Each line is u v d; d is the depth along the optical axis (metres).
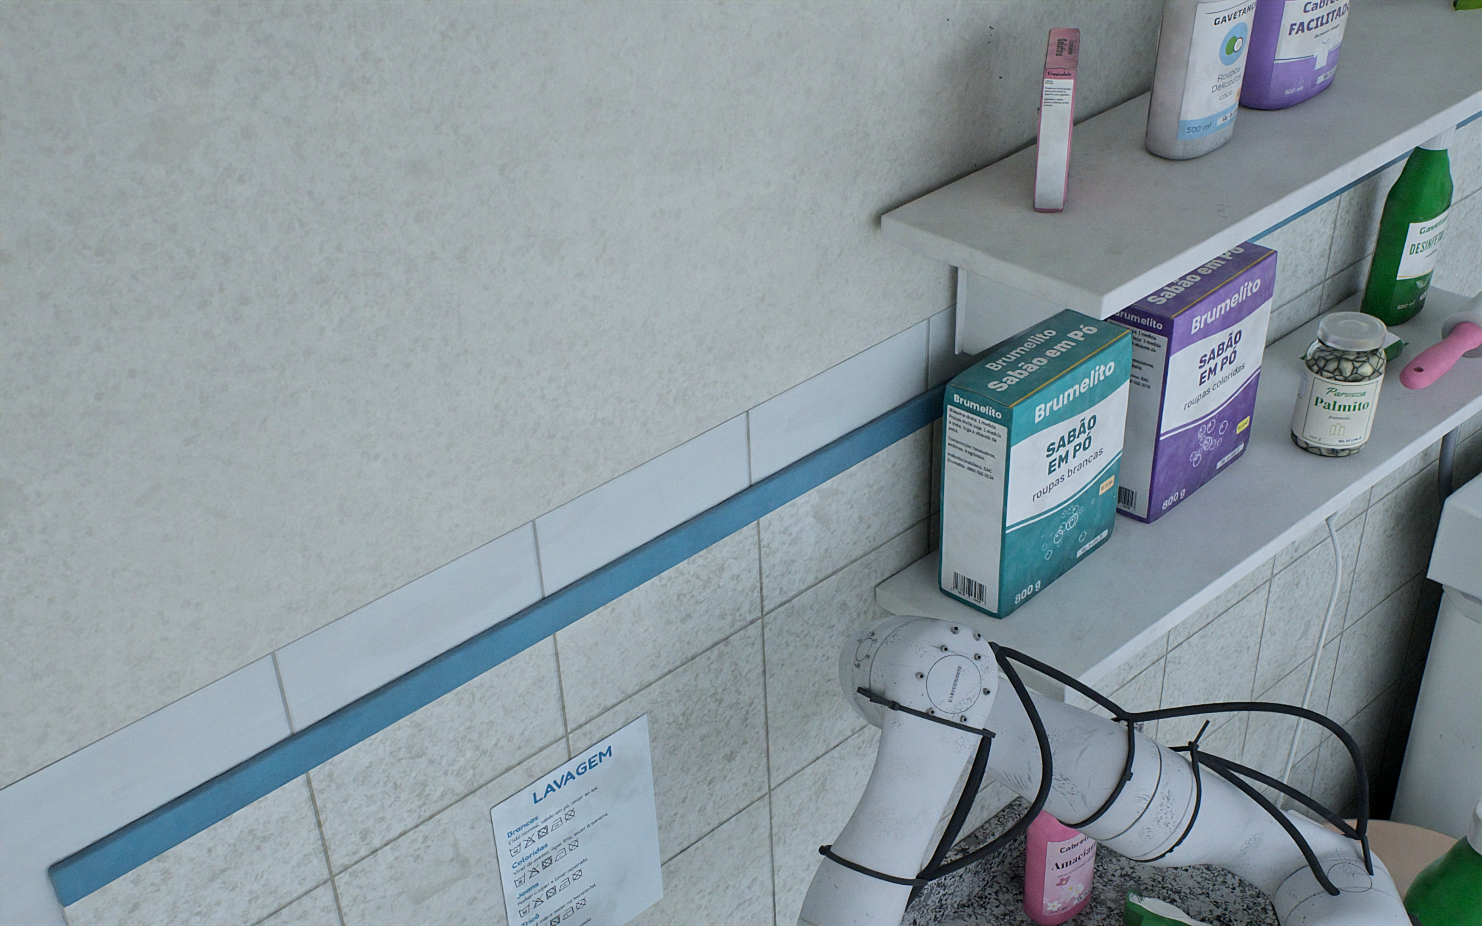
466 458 1.156
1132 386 1.534
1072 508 1.502
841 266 1.339
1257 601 2.115
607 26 1.090
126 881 1.101
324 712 1.164
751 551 1.397
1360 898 1.414
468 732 1.257
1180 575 1.536
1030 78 1.404
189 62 0.916
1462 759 2.353
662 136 1.159
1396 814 2.514
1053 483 1.460
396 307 1.067
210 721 1.102
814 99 1.243
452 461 1.149
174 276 0.958
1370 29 1.594
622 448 1.255
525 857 1.358
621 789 1.406
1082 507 1.516
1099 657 1.448
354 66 0.981
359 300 1.046
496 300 1.118
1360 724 2.531
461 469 1.157
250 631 1.093
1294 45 1.422
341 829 1.210
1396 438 1.702
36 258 0.903
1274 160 1.378
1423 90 1.475
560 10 1.061
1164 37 1.340
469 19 1.020
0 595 0.968
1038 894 1.812
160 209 0.937
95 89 0.889
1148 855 1.376
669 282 1.218
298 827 1.181
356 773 1.197
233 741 1.121
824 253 1.319
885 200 1.343
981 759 1.298
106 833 1.084
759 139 1.222
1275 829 1.437
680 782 1.460
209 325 0.985
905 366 1.449
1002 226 1.304
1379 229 1.833
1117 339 1.450
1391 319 1.871
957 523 1.468
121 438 0.977
